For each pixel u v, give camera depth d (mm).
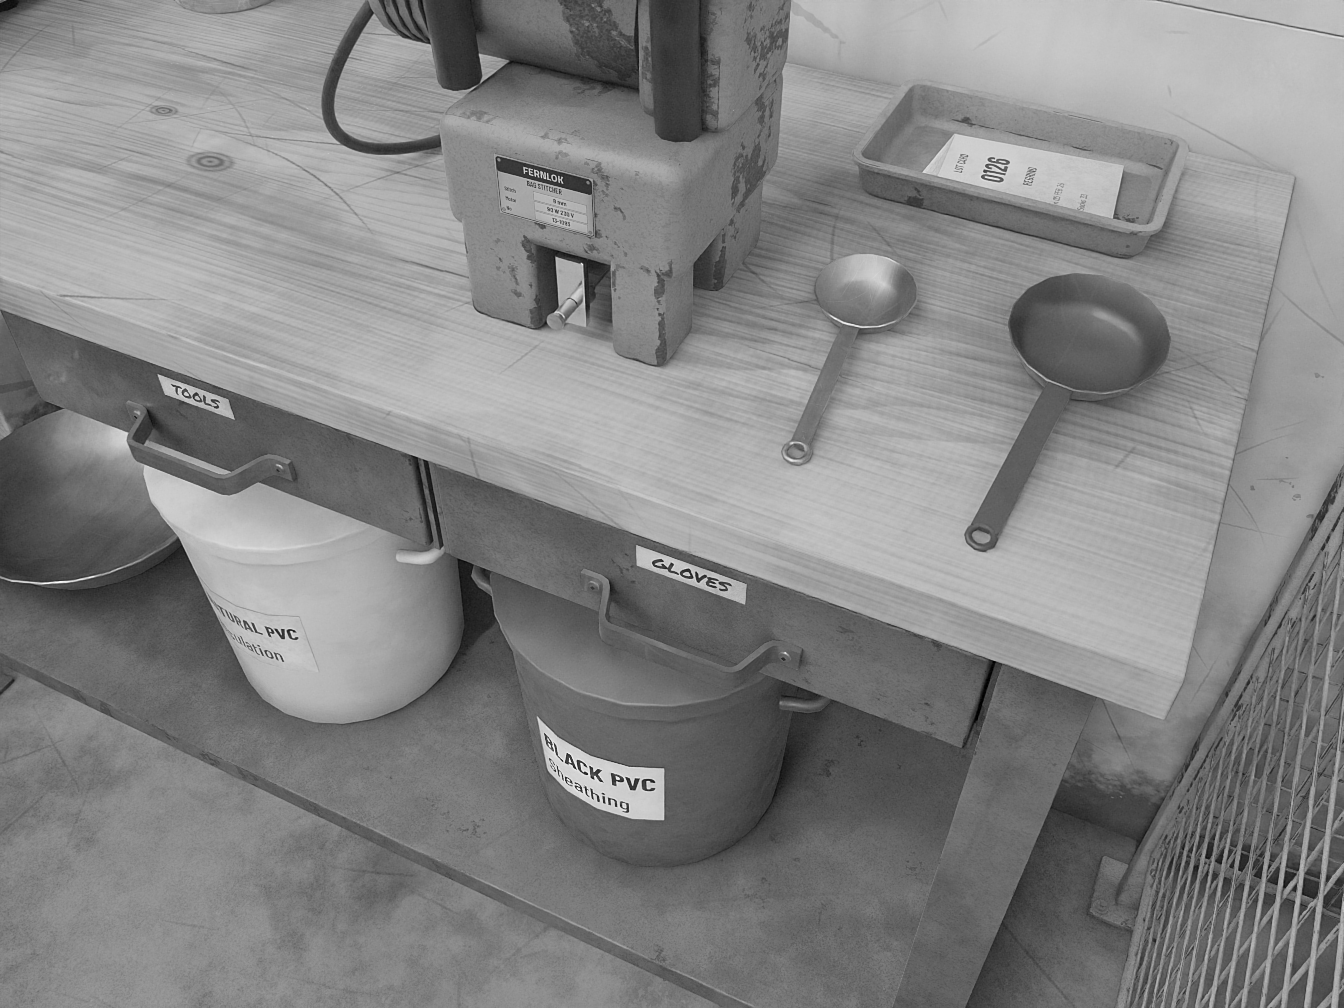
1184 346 729
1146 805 1396
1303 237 904
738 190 697
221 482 823
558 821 1211
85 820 1452
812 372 708
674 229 639
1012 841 742
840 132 909
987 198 795
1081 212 777
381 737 1279
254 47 1004
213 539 1070
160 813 1460
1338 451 1004
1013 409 687
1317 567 966
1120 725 1329
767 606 711
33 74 970
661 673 967
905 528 621
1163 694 565
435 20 645
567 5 635
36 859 1415
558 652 983
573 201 652
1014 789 708
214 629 1378
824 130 910
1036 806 710
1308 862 720
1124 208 832
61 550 1456
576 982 1320
